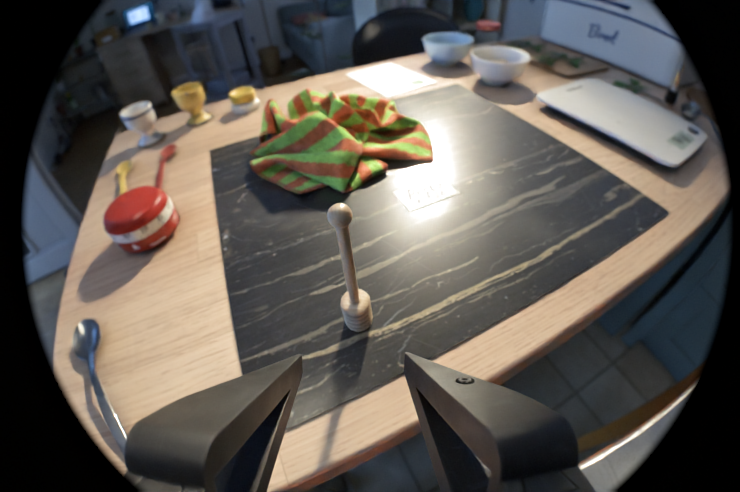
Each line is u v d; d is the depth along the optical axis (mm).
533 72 559
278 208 318
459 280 243
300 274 257
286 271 260
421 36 1227
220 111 511
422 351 205
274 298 242
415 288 241
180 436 57
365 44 1272
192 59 3300
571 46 651
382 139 383
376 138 381
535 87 507
